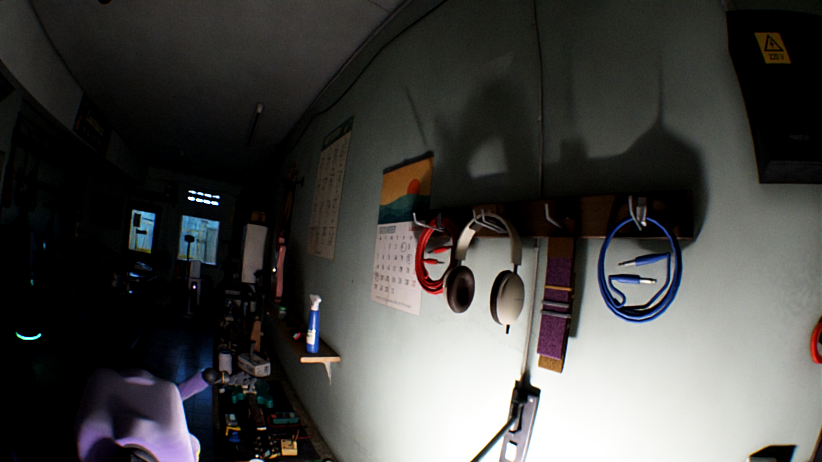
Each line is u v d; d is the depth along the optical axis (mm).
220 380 973
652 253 384
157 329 3774
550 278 486
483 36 769
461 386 687
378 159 1187
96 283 3690
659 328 355
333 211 1523
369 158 1257
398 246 985
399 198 1018
